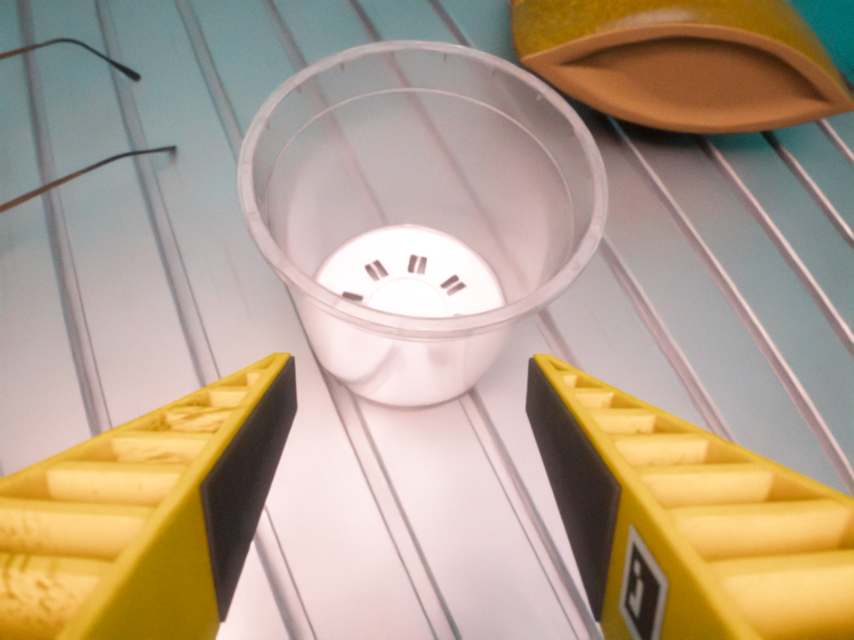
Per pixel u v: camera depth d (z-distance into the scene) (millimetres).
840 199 394
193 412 107
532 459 300
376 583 270
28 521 71
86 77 383
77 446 90
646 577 72
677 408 318
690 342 335
